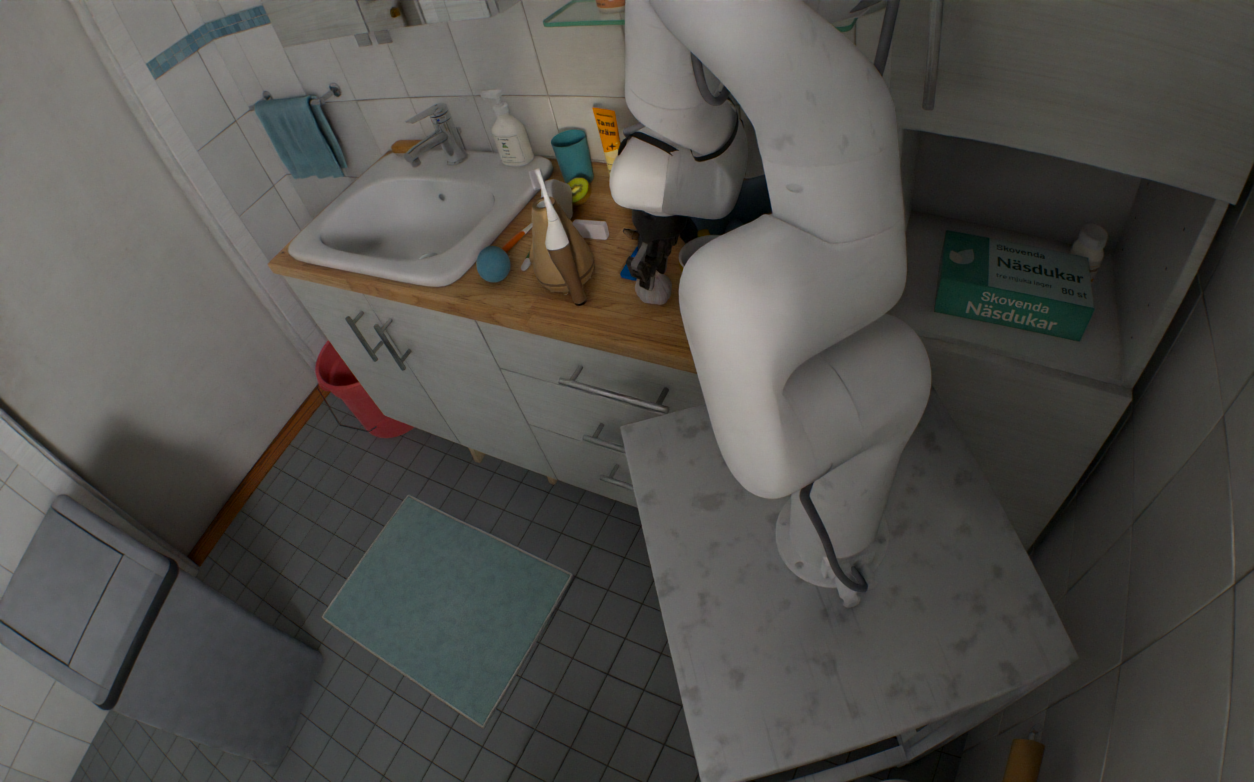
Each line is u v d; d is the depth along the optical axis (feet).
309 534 6.161
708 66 1.097
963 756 3.888
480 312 3.475
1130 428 2.693
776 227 1.212
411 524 6.008
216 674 4.020
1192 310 2.166
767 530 2.305
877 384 1.409
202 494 6.263
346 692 5.028
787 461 1.361
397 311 4.023
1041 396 2.687
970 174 3.062
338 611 5.519
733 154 1.928
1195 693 1.411
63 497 3.279
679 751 4.389
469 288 3.605
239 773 4.612
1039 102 1.744
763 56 0.980
